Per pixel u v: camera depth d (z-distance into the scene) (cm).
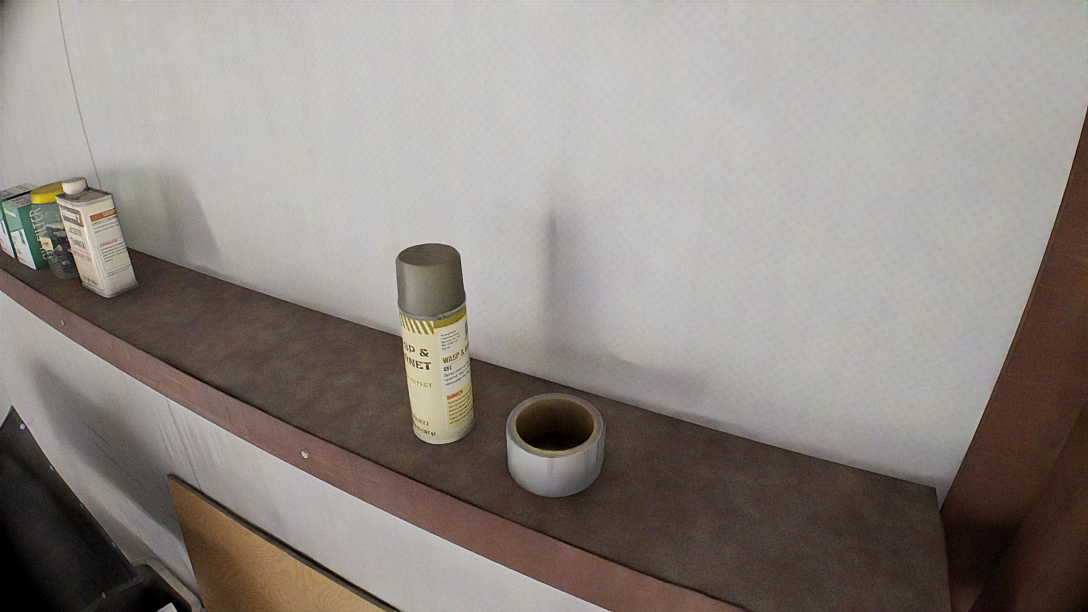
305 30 64.4
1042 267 38.4
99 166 99.1
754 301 53.3
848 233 47.0
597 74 51.3
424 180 65.1
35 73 99.2
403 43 59.2
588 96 52.5
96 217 78.6
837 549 44.8
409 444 56.2
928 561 43.1
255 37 68.4
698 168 50.5
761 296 52.8
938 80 39.7
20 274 89.5
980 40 37.4
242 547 129.0
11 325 174.5
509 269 64.8
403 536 97.4
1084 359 38.7
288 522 117.6
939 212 43.2
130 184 96.0
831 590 41.2
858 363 51.2
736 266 52.6
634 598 44.9
